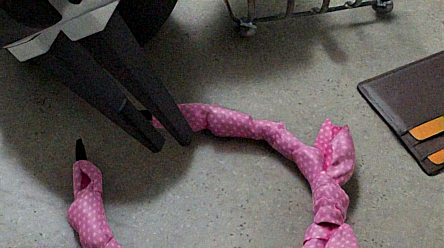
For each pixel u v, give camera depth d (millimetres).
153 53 480
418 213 400
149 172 417
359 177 416
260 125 423
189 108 426
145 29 430
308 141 433
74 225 380
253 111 448
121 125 351
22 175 414
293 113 447
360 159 424
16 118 442
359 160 424
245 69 472
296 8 512
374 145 431
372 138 435
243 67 473
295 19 504
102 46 306
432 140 429
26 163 419
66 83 334
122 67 314
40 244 384
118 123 350
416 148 426
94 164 420
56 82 462
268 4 514
